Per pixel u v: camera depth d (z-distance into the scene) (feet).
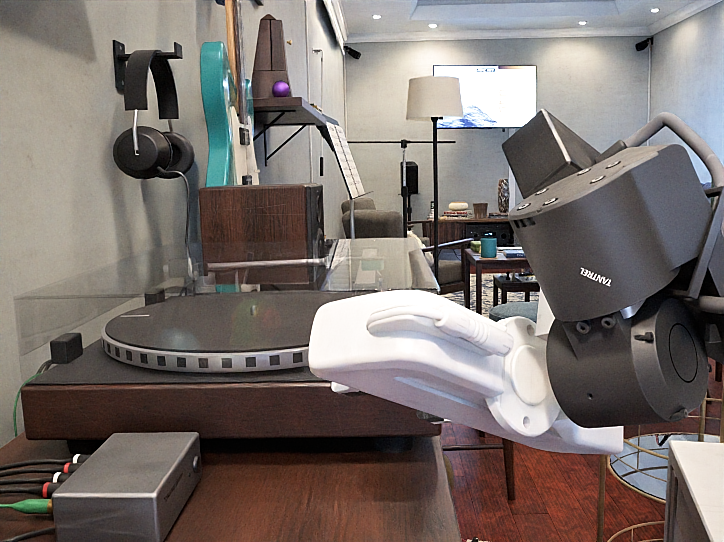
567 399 1.052
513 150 1.274
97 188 3.160
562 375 1.048
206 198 3.442
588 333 0.999
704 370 1.042
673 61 22.270
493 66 23.770
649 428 8.907
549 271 0.981
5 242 2.370
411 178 23.724
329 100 17.593
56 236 2.750
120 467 1.591
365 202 20.930
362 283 5.858
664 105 23.108
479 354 1.092
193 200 4.776
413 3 20.354
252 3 7.131
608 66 24.235
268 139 7.997
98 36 3.193
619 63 24.211
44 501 1.538
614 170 0.950
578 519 6.662
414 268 14.665
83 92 3.023
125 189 3.509
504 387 1.158
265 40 5.817
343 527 1.561
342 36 20.339
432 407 1.260
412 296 1.052
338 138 8.898
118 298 3.387
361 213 14.540
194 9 4.878
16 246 2.443
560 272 0.966
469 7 21.829
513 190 24.892
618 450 1.302
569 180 1.053
